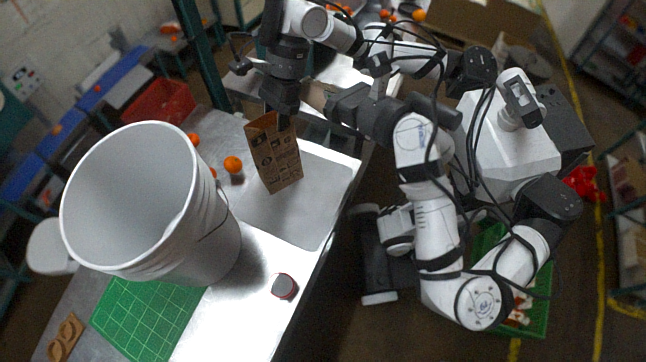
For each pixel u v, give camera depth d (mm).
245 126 585
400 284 1372
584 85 2747
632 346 1220
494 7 2245
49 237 1126
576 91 2644
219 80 930
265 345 599
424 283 371
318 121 989
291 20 423
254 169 846
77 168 409
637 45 2100
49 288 1334
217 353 580
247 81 1051
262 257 711
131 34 2182
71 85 1799
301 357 1313
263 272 691
